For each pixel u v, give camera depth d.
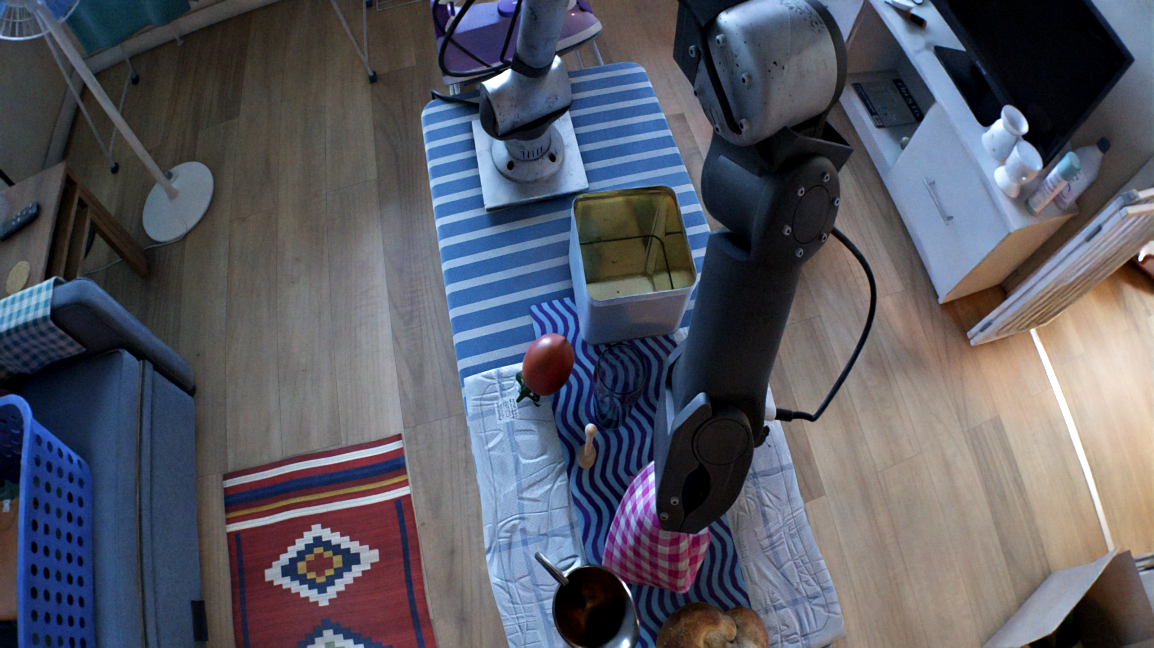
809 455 1.568
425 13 2.255
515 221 0.780
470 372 0.698
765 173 0.307
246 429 1.574
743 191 0.320
